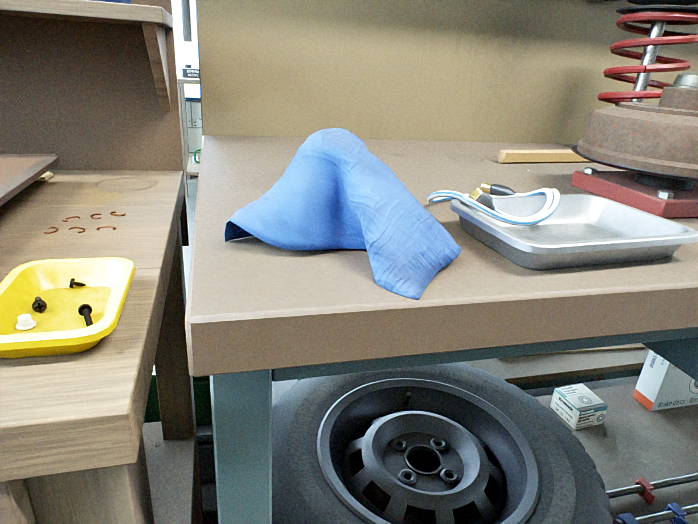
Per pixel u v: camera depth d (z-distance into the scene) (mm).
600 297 325
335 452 823
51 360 311
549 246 324
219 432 326
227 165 598
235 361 272
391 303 287
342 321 280
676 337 415
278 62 787
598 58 929
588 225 454
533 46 886
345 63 814
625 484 965
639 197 517
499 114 923
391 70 838
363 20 795
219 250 344
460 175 632
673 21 810
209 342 263
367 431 847
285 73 797
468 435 846
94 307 371
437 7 816
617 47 790
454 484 774
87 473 306
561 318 323
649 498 918
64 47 706
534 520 682
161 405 909
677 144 469
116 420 273
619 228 435
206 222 397
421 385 956
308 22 775
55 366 306
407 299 292
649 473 996
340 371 338
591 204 462
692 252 406
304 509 665
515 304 308
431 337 302
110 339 337
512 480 796
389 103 861
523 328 318
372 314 283
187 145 3817
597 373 1385
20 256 455
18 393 280
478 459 796
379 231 313
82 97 737
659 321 350
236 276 306
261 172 575
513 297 307
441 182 588
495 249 374
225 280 300
